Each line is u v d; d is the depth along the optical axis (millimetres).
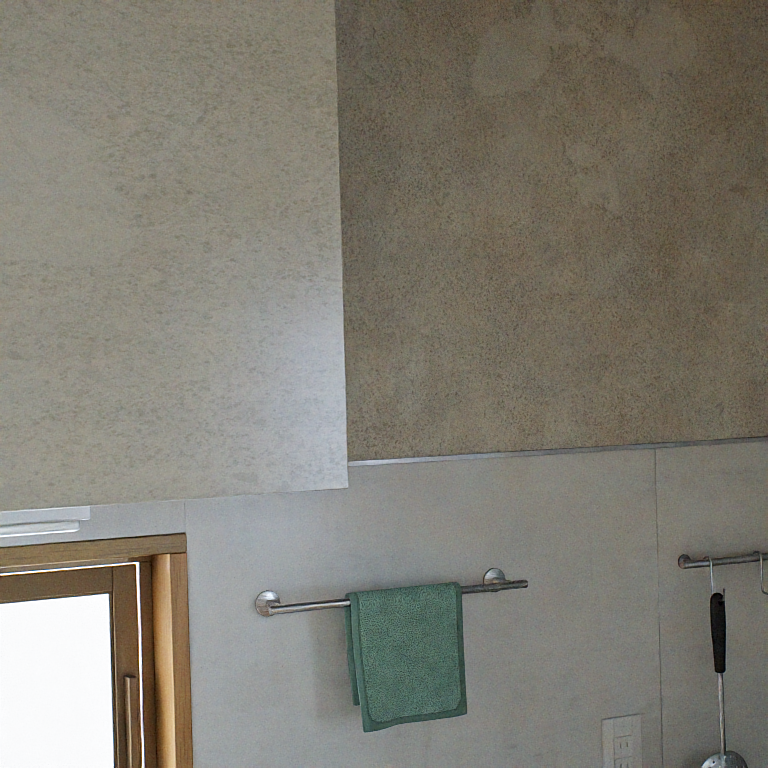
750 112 2447
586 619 2298
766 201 2462
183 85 1628
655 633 2357
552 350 2274
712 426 2412
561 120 2282
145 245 1608
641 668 2345
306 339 1693
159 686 2043
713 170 2413
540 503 2261
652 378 2358
